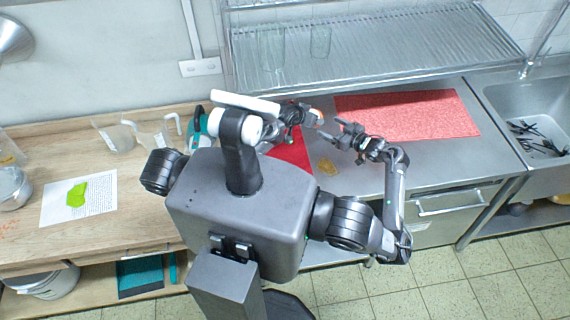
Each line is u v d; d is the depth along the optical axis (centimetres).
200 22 148.3
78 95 165.1
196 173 80.2
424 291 215.7
